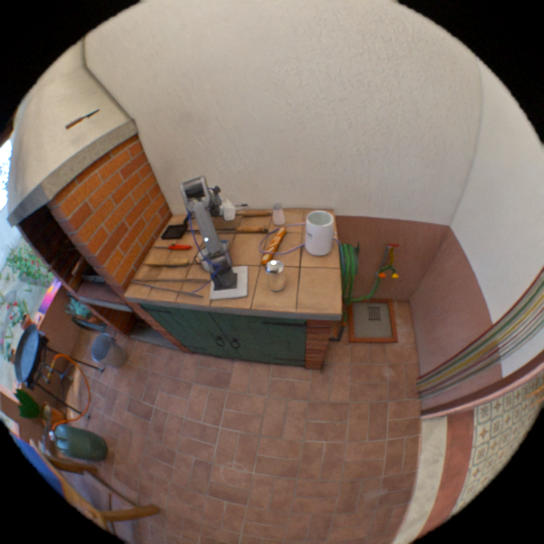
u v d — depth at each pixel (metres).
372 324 1.614
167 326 1.255
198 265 1.006
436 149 0.732
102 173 0.736
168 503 0.852
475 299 0.785
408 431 1.048
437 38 0.239
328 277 0.865
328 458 1.059
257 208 1.234
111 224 0.847
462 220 0.894
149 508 0.734
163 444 1.191
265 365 1.549
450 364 0.930
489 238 0.667
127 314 1.776
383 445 1.034
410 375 1.303
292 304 0.811
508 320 0.466
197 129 0.883
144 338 1.745
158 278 0.991
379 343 1.514
